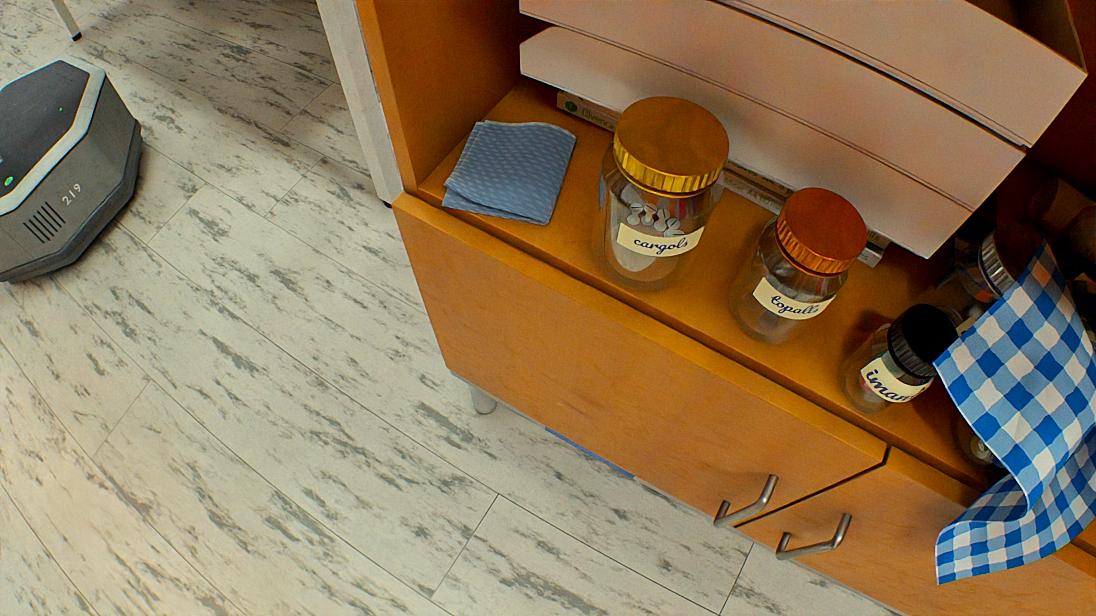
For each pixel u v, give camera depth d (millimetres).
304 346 959
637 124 339
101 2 1556
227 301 996
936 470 374
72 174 900
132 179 1083
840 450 397
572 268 442
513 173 464
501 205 449
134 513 797
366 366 946
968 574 373
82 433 854
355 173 1147
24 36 1501
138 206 1103
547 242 448
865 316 424
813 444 413
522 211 449
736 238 456
